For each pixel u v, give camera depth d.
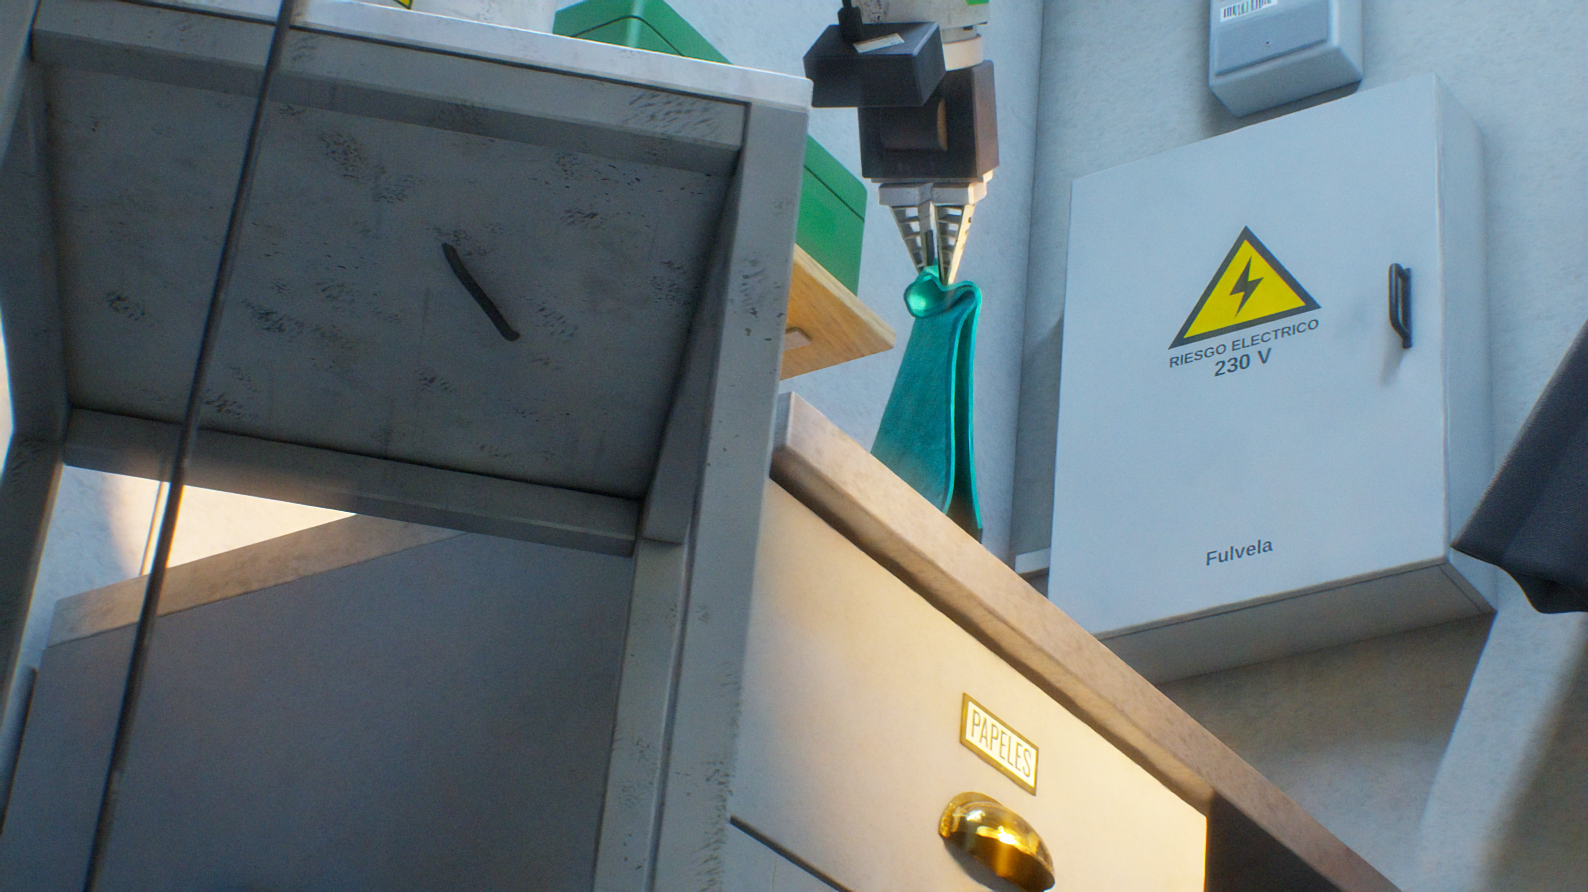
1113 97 3.065
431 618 1.607
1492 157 2.742
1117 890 1.731
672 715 1.032
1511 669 2.476
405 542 1.649
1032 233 3.040
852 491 1.554
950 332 1.738
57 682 1.778
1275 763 2.569
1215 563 2.572
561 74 1.157
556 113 1.146
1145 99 3.037
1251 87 2.902
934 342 1.747
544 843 1.479
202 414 1.412
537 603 1.564
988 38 3.062
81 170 1.244
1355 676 2.564
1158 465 2.660
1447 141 2.674
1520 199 2.701
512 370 1.352
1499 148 2.742
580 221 1.245
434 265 1.284
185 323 1.343
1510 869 2.387
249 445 1.420
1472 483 2.528
